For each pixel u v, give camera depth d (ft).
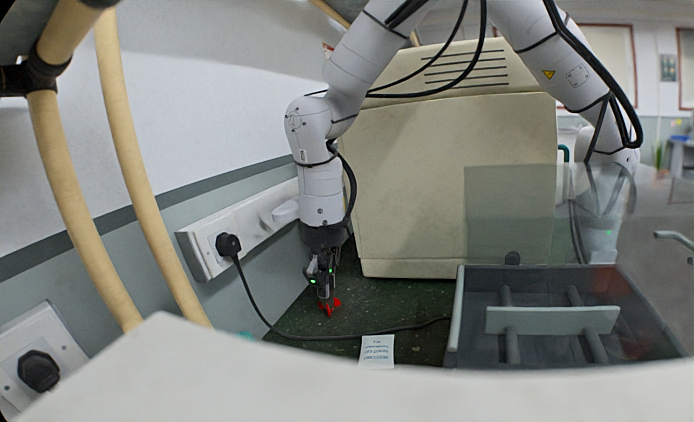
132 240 0.960
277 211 1.375
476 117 1.342
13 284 0.500
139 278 0.976
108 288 0.676
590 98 0.869
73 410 0.211
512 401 0.207
